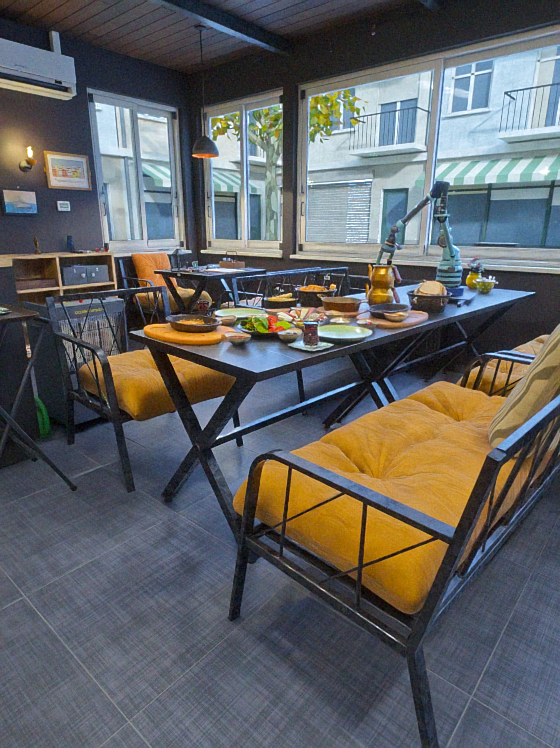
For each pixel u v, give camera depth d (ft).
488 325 10.281
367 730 3.612
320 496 3.910
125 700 3.836
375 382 8.075
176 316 6.119
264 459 3.664
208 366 5.094
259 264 16.233
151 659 4.199
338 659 4.203
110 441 8.437
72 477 7.229
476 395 6.088
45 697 3.859
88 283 14.046
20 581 5.115
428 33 11.054
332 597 3.475
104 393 7.114
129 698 3.852
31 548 5.638
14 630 4.496
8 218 13.014
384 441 4.808
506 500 4.223
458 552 2.600
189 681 3.997
